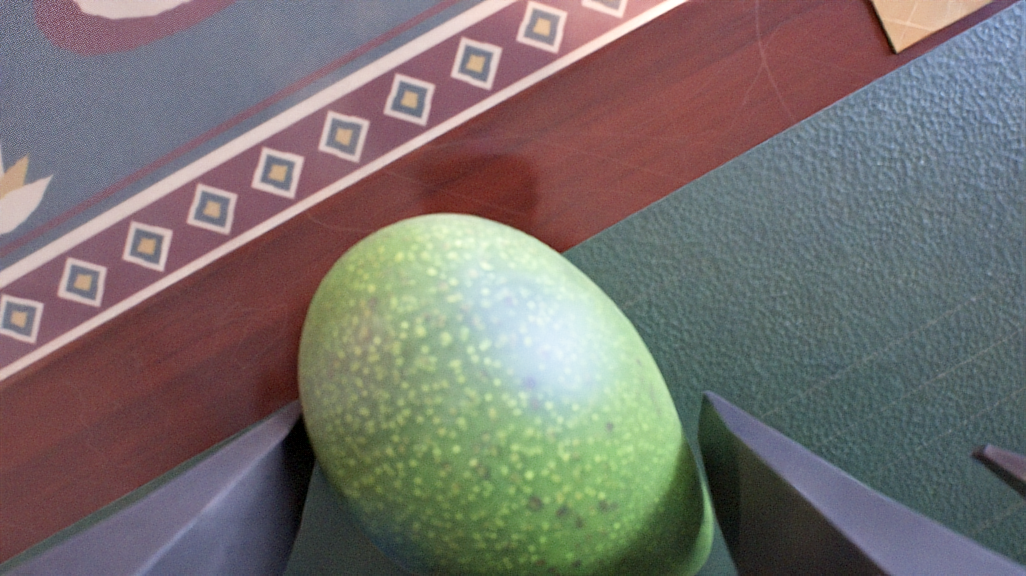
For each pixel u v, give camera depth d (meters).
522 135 0.147
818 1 0.148
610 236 0.150
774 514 0.097
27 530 0.149
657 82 0.147
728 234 0.151
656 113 0.148
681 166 0.150
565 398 0.095
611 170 0.149
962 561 0.075
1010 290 0.157
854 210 0.153
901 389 0.158
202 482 0.092
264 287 0.147
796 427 0.158
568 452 0.095
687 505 0.116
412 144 0.874
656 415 0.108
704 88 0.148
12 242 0.854
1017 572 0.073
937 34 0.150
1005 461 0.091
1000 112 0.152
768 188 0.151
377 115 0.867
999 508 0.164
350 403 0.095
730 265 0.152
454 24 0.860
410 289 0.096
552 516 0.095
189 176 0.860
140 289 0.871
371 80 0.861
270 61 0.850
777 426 0.157
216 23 0.841
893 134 0.151
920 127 0.152
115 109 0.844
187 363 0.147
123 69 0.839
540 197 0.148
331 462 0.100
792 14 0.148
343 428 0.096
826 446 0.159
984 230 0.155
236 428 0.150
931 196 0.154
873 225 0.153
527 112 0.146
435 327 0.093
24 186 0.847
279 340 0.148
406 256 0.099
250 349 0.148
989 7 0.150
